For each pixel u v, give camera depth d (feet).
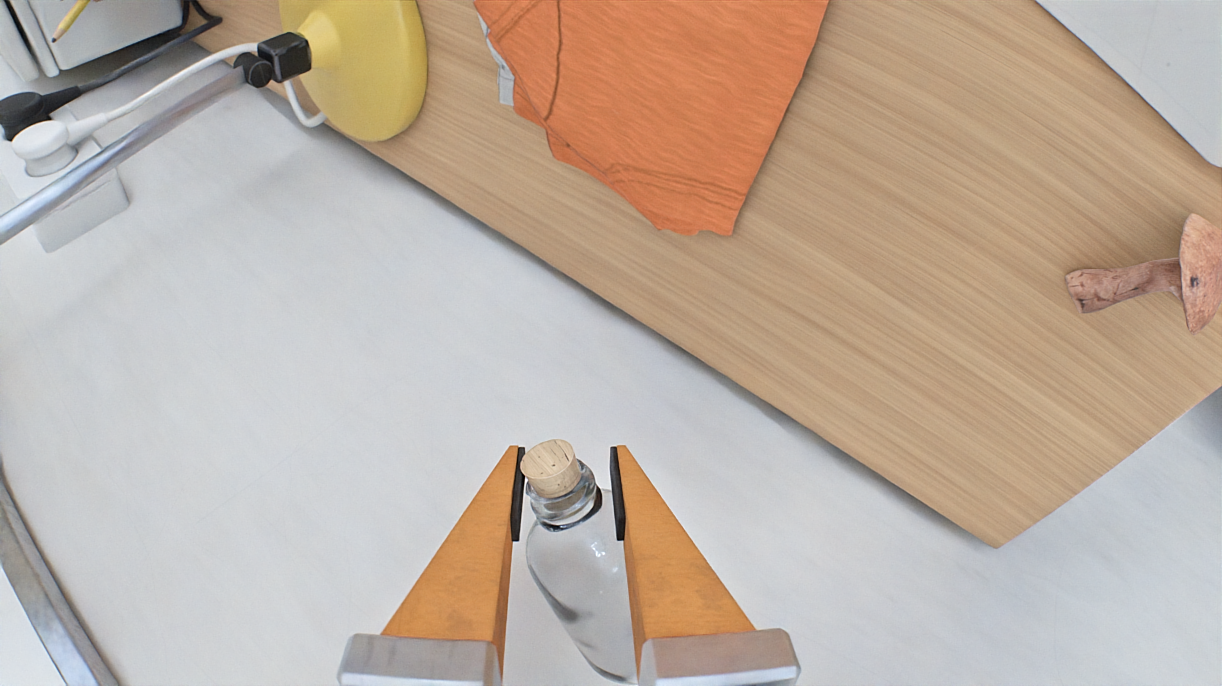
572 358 1.107
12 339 0.887
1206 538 1.025
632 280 1.074
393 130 1.164
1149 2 0.401
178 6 1.527
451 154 1.174
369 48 1.029
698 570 0.410
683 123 0.740
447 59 1.024
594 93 0.785
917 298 0.758
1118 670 0.804
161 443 0.838
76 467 0.770
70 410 0.829
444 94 1.083
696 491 0.965
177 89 1.536
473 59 0.988
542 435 0.990
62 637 0.570
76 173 0.765
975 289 0.697
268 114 1.492
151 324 0.983
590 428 1.014
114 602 0.659
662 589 0.391
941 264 0.710
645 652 0.330
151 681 0.608
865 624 0.842
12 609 0.584
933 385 0.815
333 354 1.022
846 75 0.651
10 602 0.589
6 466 0.736
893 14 0.576
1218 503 1.102
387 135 1.185
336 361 1.014
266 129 1.444
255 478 0.841
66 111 1.159
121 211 1.161
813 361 0.930
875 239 0.750
